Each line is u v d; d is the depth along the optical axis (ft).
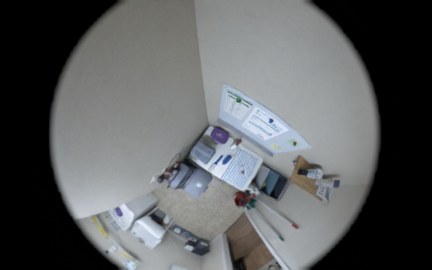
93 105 0.280
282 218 2.155
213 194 5.702
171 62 0.781
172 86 1.063
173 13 0.277
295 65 0.497
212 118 3.134
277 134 1.589
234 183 3.244
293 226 1.427
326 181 1.011
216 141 3.295
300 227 1.166
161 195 5.522
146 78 0.660
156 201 5.110
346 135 0.377
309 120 0.848
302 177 1.450
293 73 0.582
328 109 0.503
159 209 5.160
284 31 0.281
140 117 0.875
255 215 3.915
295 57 0.430
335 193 0.785
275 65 0.651
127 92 0.559
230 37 0.615
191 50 0.863
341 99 0.282
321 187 1.206
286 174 3.477
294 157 1.862
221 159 3.483
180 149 2.686
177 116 1.614
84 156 0.260
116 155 0.709
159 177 2.109
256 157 3.501
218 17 0.413
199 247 3.298
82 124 0.214
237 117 2.030
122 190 0.926
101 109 0.373
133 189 1.250
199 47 0.906
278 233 1.729
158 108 1.080
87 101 0.209
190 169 2.976
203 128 3.638
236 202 5.188
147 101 0.851
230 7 0.266
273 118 1.320
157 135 1.369
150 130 1.155
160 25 0.325
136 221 2.545
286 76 0.669
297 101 0.806
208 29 0.596
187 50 0.817
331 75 0.253
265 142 2.205
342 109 0.321
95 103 0.293
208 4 0.265
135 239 1.724
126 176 0.978
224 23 0.470
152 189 2.161
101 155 0.486
